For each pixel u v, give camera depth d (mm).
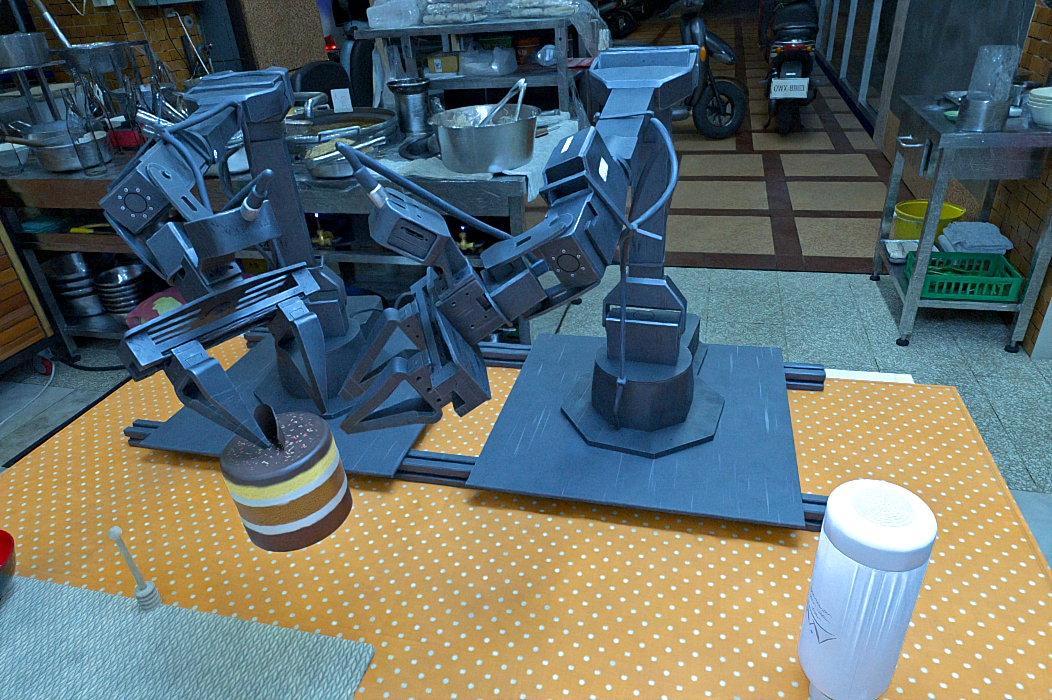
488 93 3108
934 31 3868
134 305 2826
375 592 719
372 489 864
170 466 937
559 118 2603
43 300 2815
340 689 620
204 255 447
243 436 504
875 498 482
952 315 2768
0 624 713
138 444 976
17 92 3348
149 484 906
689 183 4602
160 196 507
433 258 449
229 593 732
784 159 4944
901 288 2617
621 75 650
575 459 831
